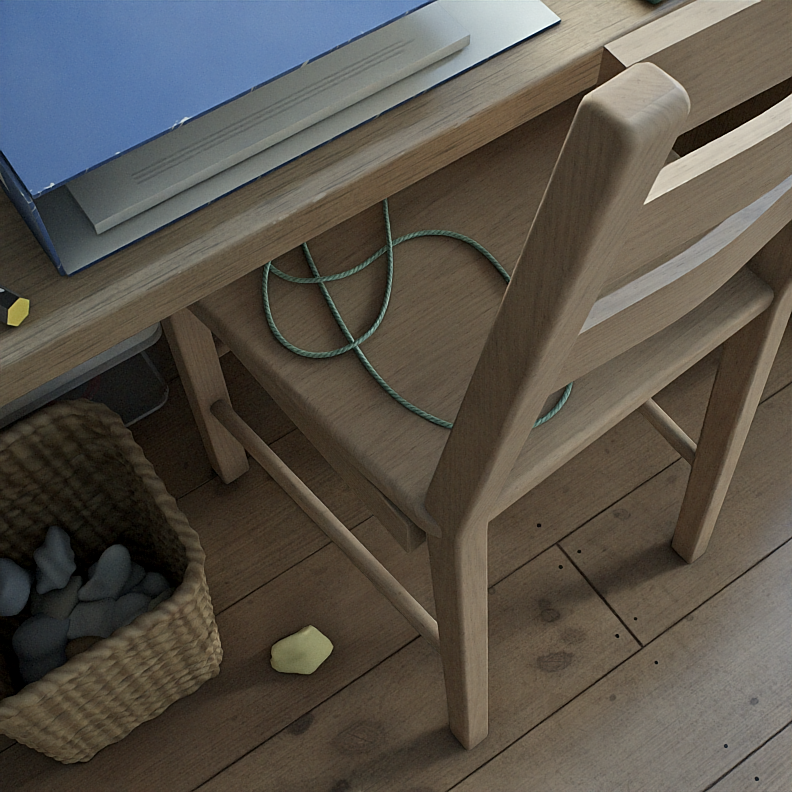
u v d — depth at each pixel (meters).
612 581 1.199
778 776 1.093
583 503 1.246
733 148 0.502
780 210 0.662
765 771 1.096
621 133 0.341
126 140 0.463
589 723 1.123
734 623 1.172
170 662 1.023
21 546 1.121
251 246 0.514
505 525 1.234
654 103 0.343
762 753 1.104
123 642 0.900
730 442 1.000
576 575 1.203
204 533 1.236
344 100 0.535
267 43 0.491
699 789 1.088
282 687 1.147
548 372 0.508
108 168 0.514
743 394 0.938
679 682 1.142
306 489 1.070
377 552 1.221
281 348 0.810
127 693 1.022
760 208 0.637
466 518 0.685
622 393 0.785
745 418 0.977
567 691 1.140
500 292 0.831
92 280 0.496
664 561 1.209
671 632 1.169
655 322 0.644
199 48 0.490
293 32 0.494
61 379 1.139
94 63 0.486
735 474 1.261
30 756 1.116
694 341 0.806
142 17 0.501
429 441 0.768
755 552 1.213
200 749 1.117
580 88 0.581
